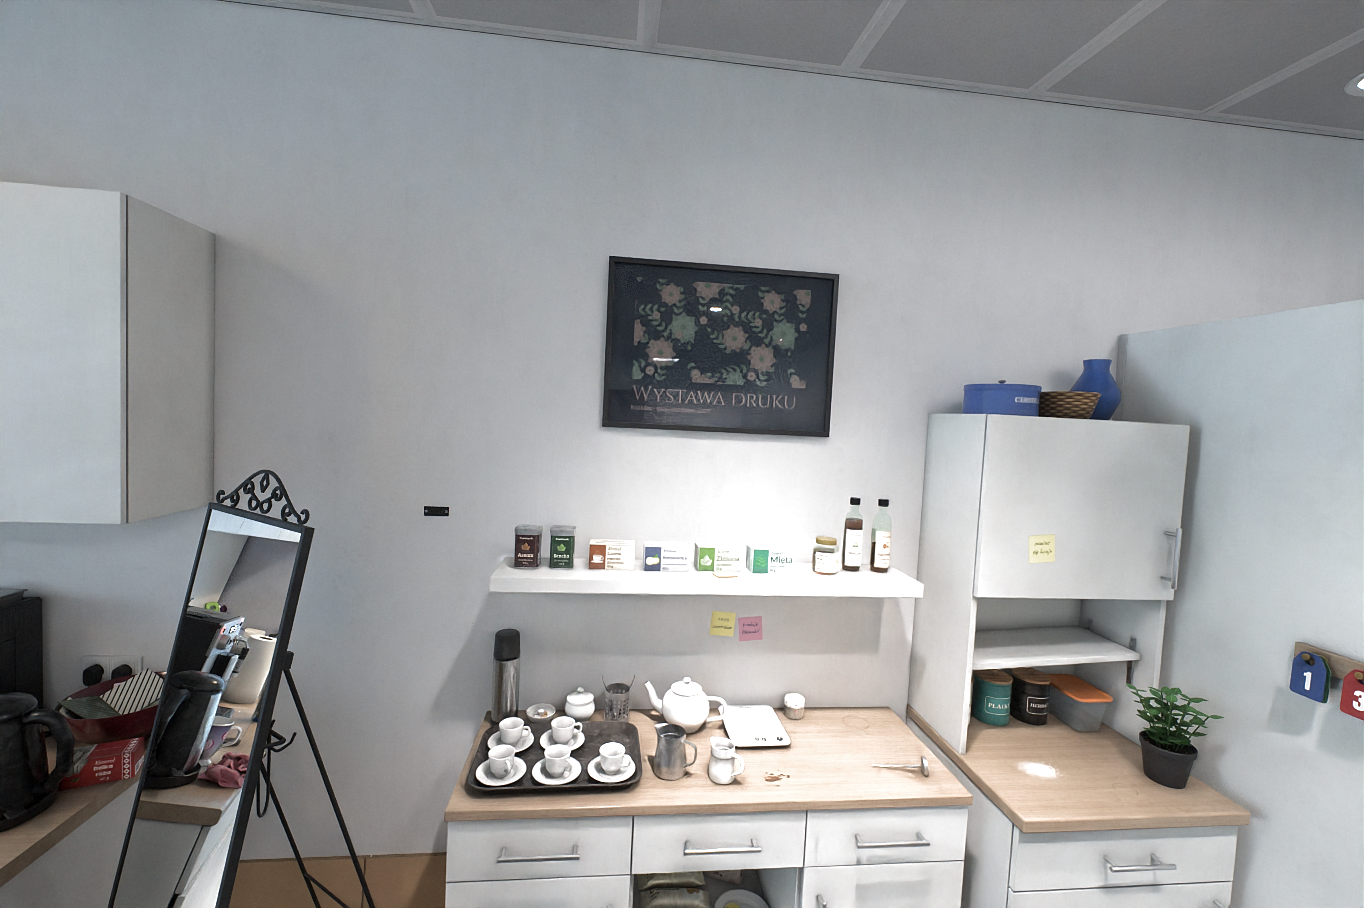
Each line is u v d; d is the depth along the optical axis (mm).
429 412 1683
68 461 1304
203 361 1564
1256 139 1933
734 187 1745
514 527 1730
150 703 1551
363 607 1694
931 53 1635
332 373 1647
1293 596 1403
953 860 1472
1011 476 1565
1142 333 1836
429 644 1722
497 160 1664
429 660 1724
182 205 1578
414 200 1645
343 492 1669
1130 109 1859
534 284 1696
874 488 1852
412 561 1702
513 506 1726
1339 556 1318
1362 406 1289
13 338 1277
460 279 1671
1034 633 1875
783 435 1807
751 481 1804
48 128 1532
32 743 1221
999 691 1780
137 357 1348
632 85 1694
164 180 1570
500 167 1666
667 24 1568
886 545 1738
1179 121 1897
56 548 1592
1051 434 1571
